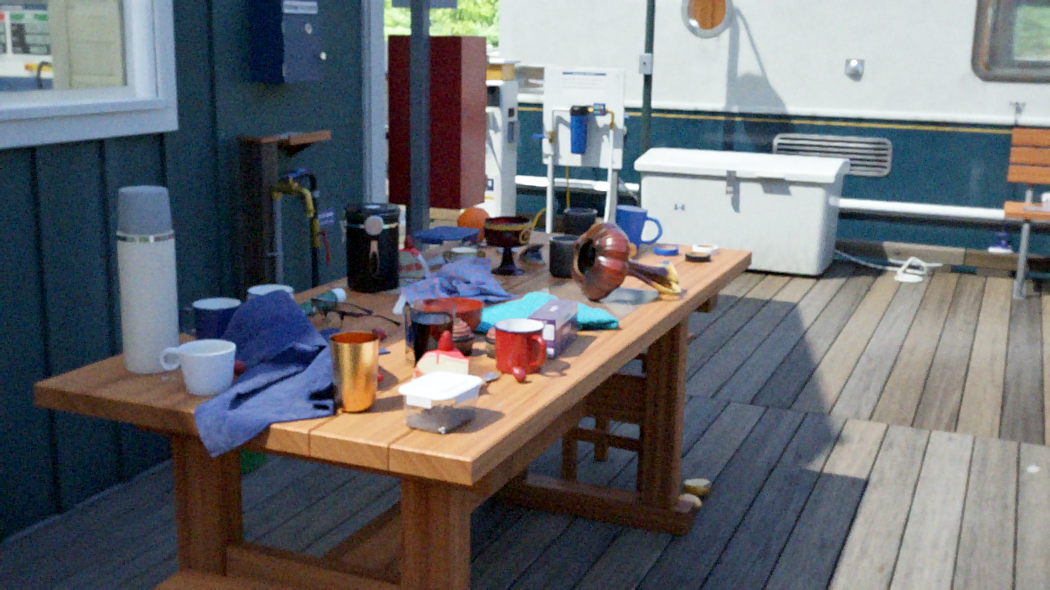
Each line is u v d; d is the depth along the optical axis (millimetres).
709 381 4650
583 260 2667
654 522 3232
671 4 7598
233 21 3734
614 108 7390
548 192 7631
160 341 1981
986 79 6946
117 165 3322
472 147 4828
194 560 2105
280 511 3320
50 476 3234
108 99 3301
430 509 1885
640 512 3243
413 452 1661
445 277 2620
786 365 4899
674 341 3111
